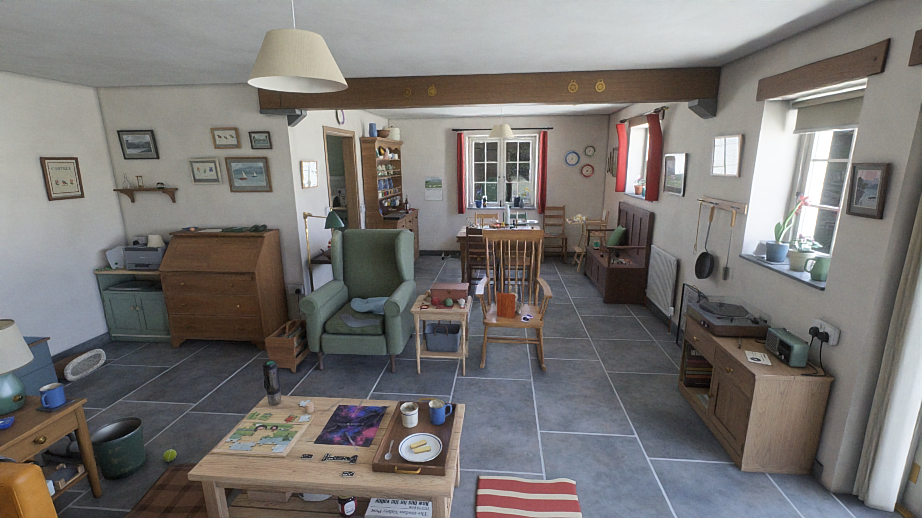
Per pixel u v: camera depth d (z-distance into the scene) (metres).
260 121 3.854
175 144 3.984
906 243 1.853
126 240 4.267
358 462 1.778
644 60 3.073
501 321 3.346
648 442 2.561
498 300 3.425
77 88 3.761
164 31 2.278
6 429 1.849
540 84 3.466
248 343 4.018
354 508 1.850
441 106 3.664
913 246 1.804
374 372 3.441
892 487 1.977
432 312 3.233
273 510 1.899
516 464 2.388
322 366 3.490
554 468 2.354
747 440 2.270
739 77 3.054
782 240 2.945
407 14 2.050
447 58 2.947
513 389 3.165
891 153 1.850
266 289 3.873
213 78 3.566
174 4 1.891
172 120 3.932
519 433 2.657
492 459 2.430
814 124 2.564
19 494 1.478
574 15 2.090
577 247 6.664
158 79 3.586
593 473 2.314
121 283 4.141
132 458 2.330
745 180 2.961
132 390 3.210
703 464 2.373
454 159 7.189
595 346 3.874
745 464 2.307
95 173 3.936
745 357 2.351
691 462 2.390
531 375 3.371
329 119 4.753
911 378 1.856
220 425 2.771
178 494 2.173
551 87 3.464
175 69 3.208
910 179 1.791
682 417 2.804
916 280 1.778
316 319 3.351
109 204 4.079
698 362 3.009
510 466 2.373
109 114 3.977
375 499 1.913
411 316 3.702
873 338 1.964
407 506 1.872
